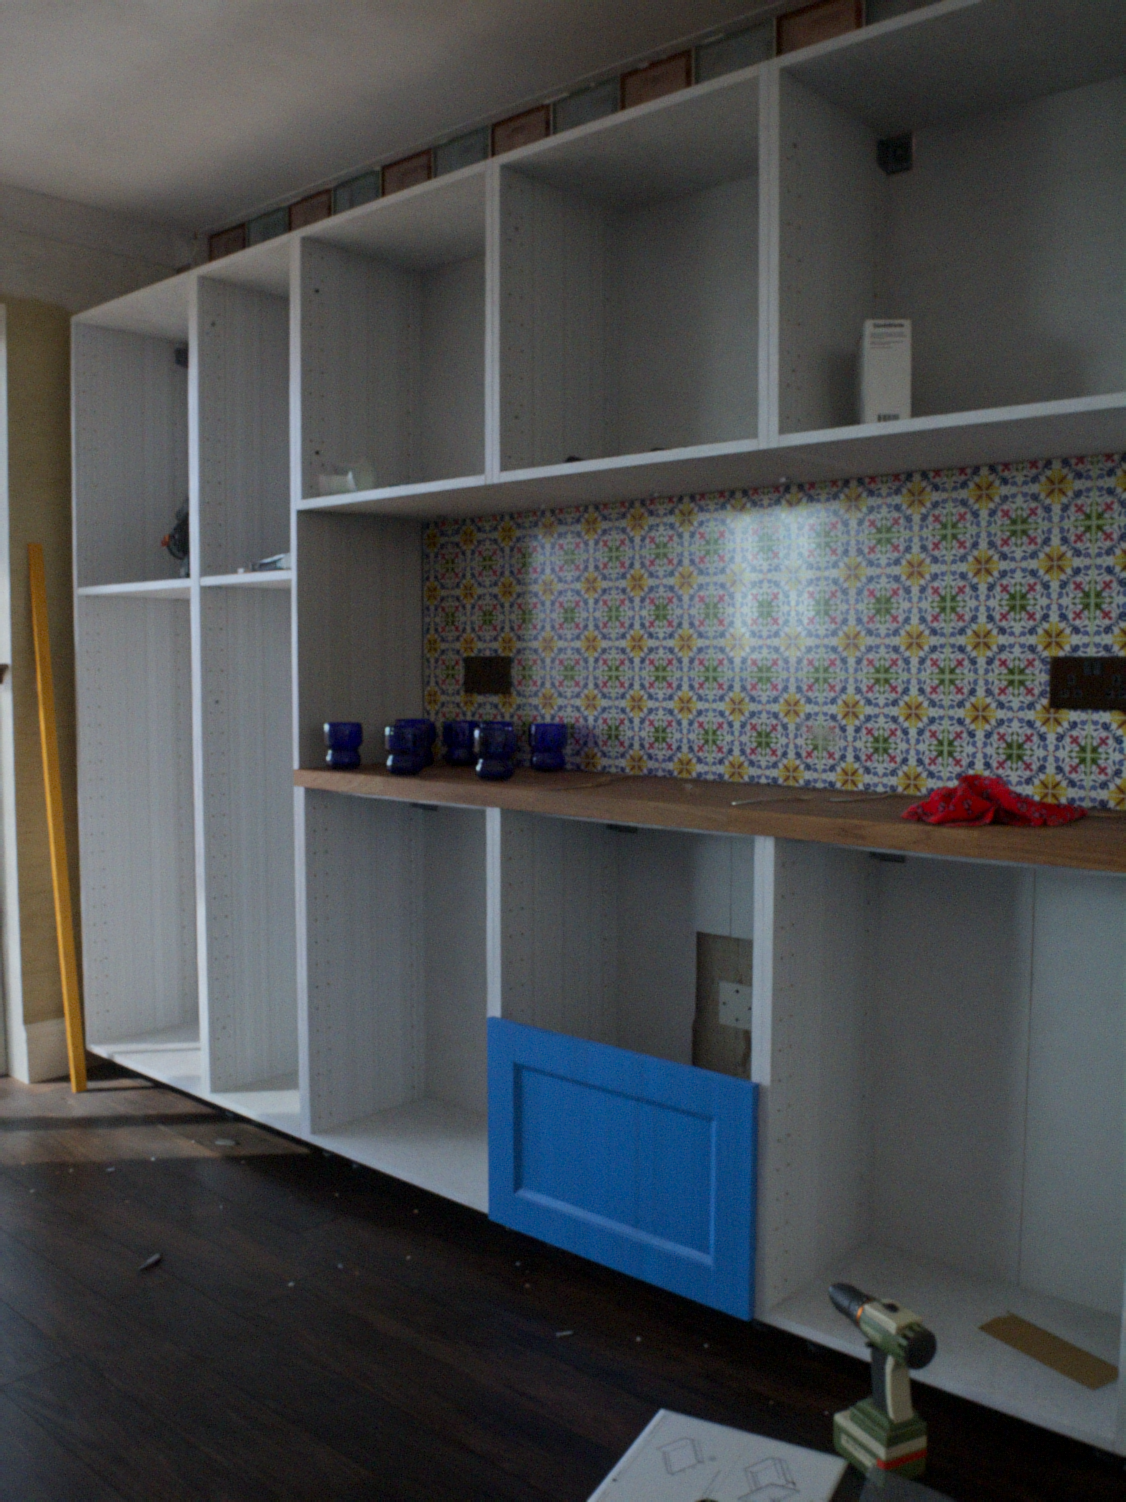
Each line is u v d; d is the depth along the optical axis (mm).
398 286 2928
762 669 2438
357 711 2923
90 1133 3099
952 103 2040
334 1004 2887
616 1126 2235
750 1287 2057
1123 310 1944
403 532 3000
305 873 2811
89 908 3495
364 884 2938
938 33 1805
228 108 2807
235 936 3151
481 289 2853
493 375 2357
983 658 2146
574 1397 1982
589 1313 2248
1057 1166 2082
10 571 3382
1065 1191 2075
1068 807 1866
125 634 3540
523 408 2399
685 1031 2579
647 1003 2641
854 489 2289
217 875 3105
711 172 2356
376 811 2955
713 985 2560
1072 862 1682
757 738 2453
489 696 2924
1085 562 2024
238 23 2419
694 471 2220
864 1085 2271
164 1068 3305
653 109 2086
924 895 2220
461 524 2957
